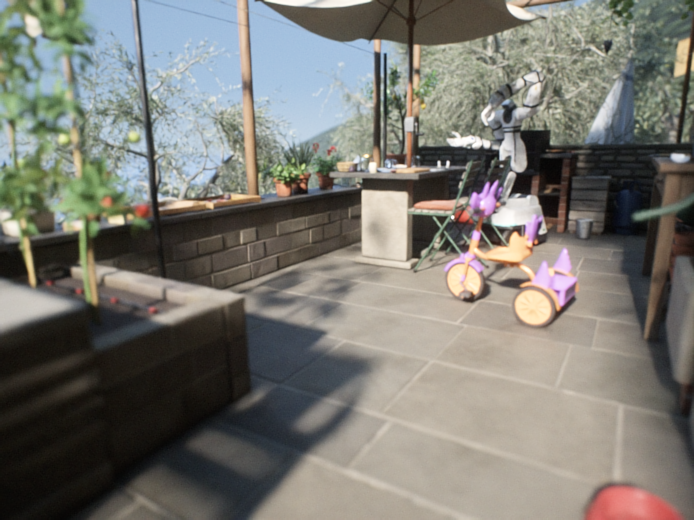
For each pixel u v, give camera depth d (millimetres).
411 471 1372
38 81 1260
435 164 6287
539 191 5231
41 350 1110
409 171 3396
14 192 1425
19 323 1065
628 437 1514
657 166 2316
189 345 1549
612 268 3609
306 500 1263
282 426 1604
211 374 1653
